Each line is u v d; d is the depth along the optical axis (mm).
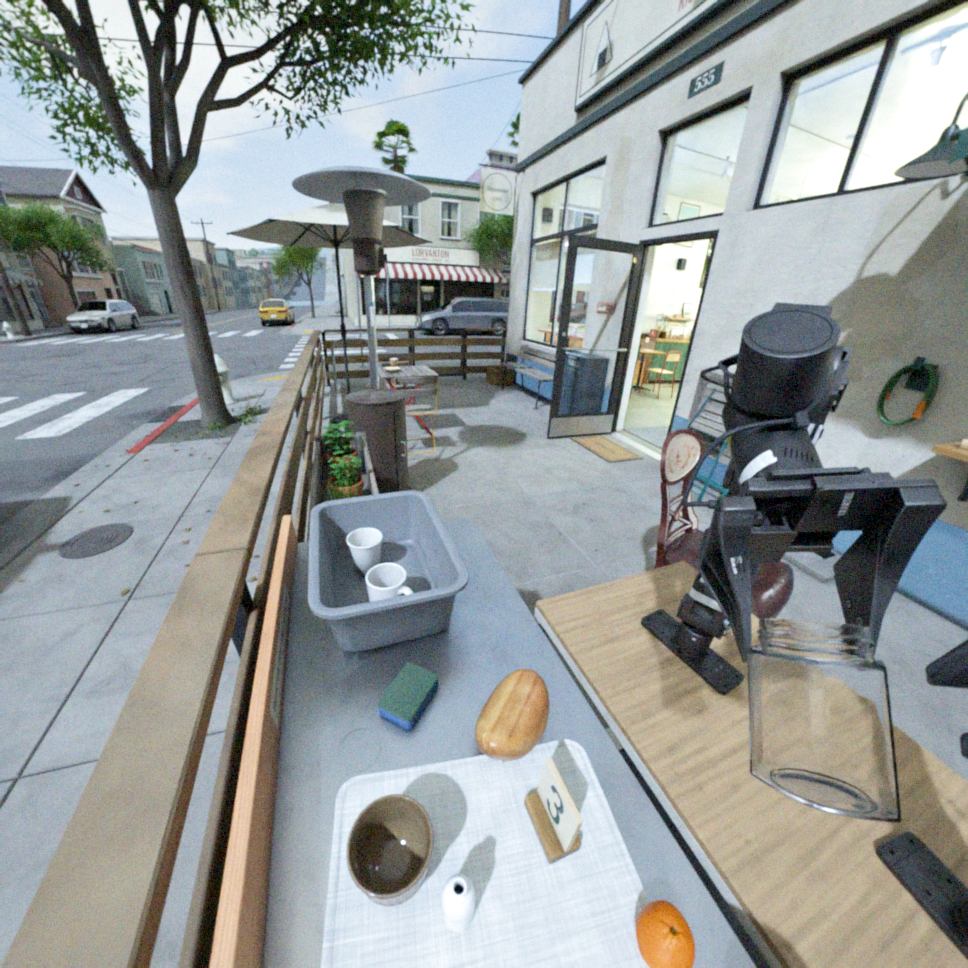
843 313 2242
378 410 2520
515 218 6205
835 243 2220
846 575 247
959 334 1772
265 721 492
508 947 359
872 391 2160
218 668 566
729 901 405
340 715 588
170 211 3514
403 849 424
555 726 585
